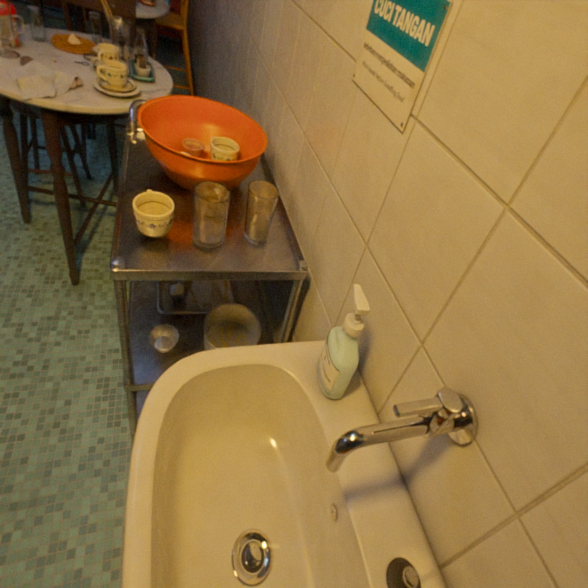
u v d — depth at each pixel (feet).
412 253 1.720
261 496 1.992
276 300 3.766
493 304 1.302
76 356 4.737
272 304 3.904
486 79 1.323
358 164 2.183
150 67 4.983
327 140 2.587
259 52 4.334
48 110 4.090
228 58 6.297
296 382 2.024
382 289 1.956
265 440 2.183
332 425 1.876
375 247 2.017
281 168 3.576
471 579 1.405
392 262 1.870
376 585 1.451
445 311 1.522
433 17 1.562
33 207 6.350
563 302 1.075
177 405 1.830
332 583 1.705
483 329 1.343
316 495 1.905
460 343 1.447
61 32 5.361
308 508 1.949
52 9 13.552
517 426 1.218
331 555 1.739
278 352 2.098
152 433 1.607
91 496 3.764
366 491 1.693
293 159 3.252
